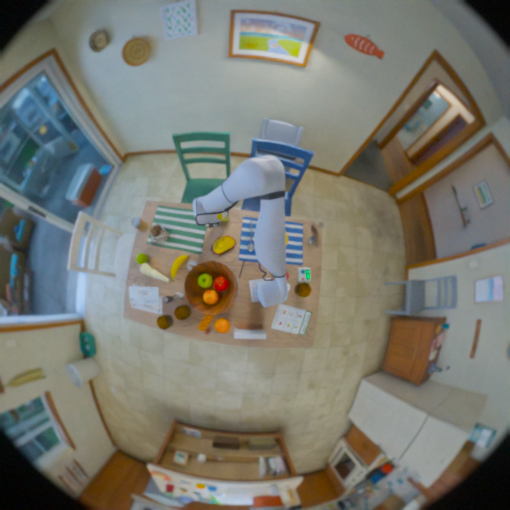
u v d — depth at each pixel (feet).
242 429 3.576
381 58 1.399
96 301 4.321
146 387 3.688
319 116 4.088
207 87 3.369
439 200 6.219
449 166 3.135
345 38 1.293
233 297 2.621
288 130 3.812
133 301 2.520
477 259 2.014
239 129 5.124
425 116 8.778
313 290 2.987
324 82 2.845
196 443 2.509
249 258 3.020
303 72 2.690
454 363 1.584
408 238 6.590
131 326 4.364
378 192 7.041
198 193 4.309
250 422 3.742
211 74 2.920
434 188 6.566
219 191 1.440
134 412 3.026
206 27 1.380
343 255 5.881
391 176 7.652
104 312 4.280
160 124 4.653
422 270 4.926
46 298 3.500
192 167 6.215
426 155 7.183
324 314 5.235
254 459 1.984
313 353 4.818
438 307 3.365
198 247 2.973
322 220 6.159
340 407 4.078
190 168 6.194
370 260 5.963
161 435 2.794
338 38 1.378
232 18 1.184
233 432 3.403
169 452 1.600
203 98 3.771
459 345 1.769
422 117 9.208
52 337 1.886
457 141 2.119
